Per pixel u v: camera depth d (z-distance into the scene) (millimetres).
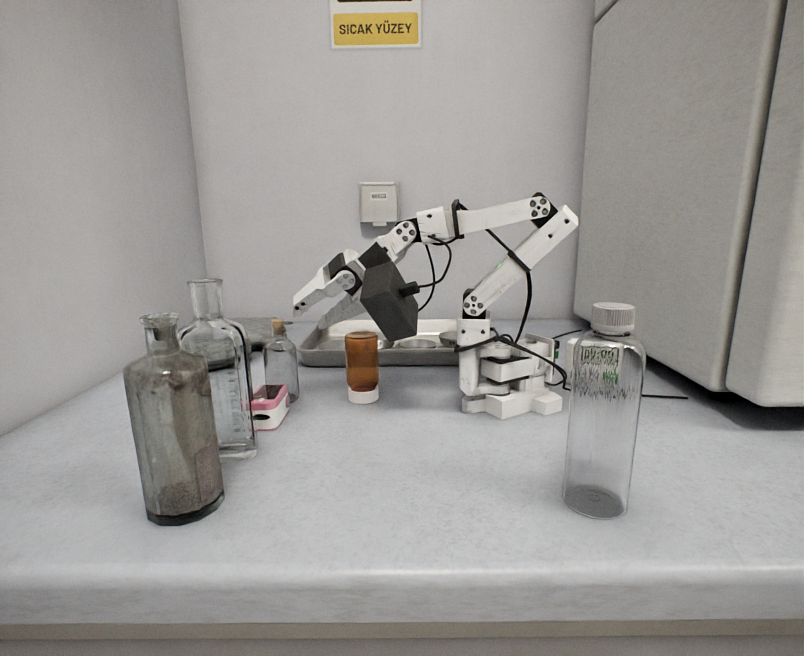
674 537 315
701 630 348
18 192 508
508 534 322
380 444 455
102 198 650
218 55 891
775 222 426
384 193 929
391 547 310
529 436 467
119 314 687
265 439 468
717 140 501
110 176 668
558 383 561
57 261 564
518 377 514
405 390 599
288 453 439
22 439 472
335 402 562
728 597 289
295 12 873
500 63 894
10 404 495
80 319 604
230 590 289
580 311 915
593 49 829
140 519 341
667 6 594
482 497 366
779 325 429
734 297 490
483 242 977
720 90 496
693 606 291
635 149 683
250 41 885
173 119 851
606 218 788
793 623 347
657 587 288
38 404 533
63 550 309
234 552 307
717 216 503
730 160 482
